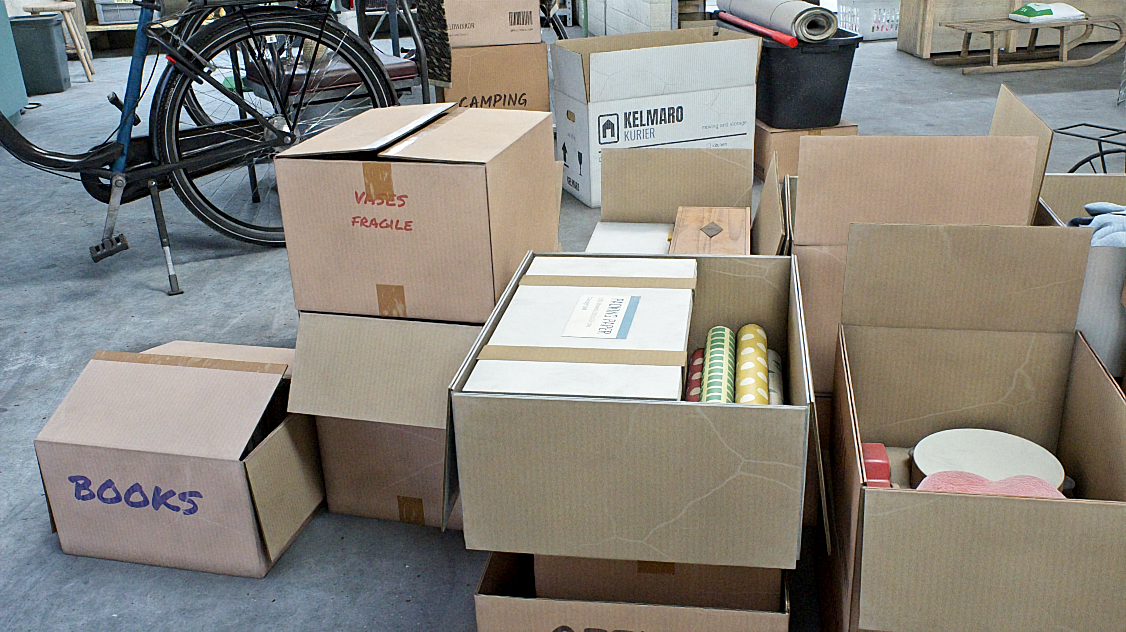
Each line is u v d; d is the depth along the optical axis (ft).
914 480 4.824
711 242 6.395
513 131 5.707
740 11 12.994
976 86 17.249
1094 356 4.599
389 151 5.308
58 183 13.626
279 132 10.185
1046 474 4.668
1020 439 4.958
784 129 12.181
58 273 10.367
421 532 6.002
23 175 14.090
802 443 3.861
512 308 4.827
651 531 4.073
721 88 11.730
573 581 4.467
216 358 6.365
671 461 3.963
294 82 10.703
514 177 5.565
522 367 4.241
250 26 9.665
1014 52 20.141
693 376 5.243
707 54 11.480
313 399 5.610
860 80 18.102
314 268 5.594
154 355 5.990
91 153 9.683
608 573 4.426
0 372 8.247
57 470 5.692
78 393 5.857
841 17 23.075
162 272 10.280
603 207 7.330
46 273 10.380
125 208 12.424
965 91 16.908
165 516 5.635
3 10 16.720
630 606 4.261
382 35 25.789
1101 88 16.729
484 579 4.478
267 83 11.237
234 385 5.737
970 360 5.005
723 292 5.430
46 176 13.992
